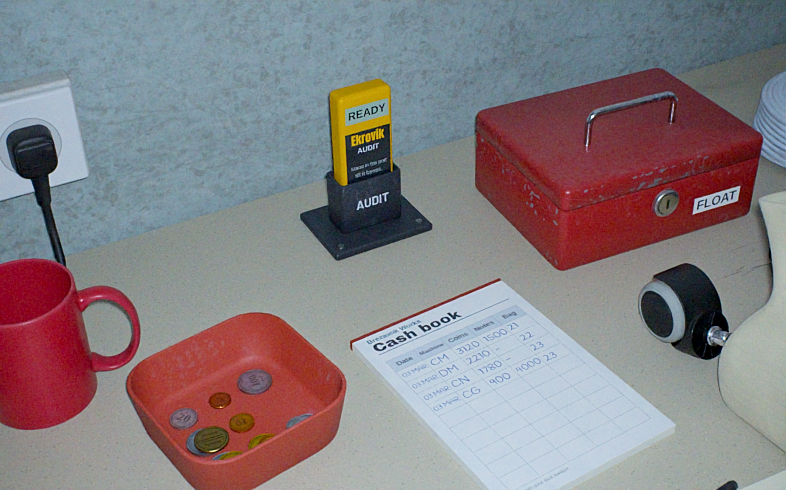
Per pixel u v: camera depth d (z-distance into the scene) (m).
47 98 0.868
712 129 0.973
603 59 1.198
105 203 0.990
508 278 0.939
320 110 1.052
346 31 1.022
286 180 1.074
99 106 0.940
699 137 0.962
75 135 0.896
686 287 0.827
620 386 0.813
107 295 0.797
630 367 0.842
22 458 0.778
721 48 1.280
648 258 0.958
